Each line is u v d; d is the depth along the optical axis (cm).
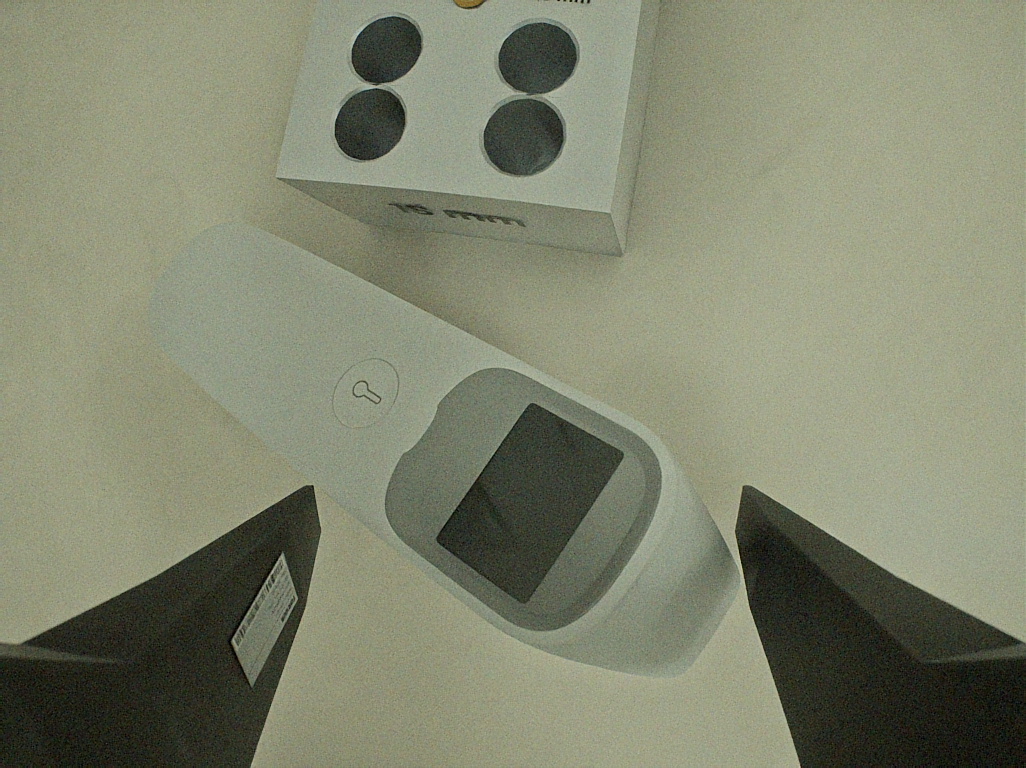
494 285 19.7
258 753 21.2
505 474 11.2
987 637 7.1
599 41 14.1
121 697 6.8
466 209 16.1
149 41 22.3
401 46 16.6
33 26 23.6
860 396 17.7
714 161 18.5
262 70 21.3
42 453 23.1
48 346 23.0
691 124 18.6
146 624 7.8
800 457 18.0
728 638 18.4
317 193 16.8
